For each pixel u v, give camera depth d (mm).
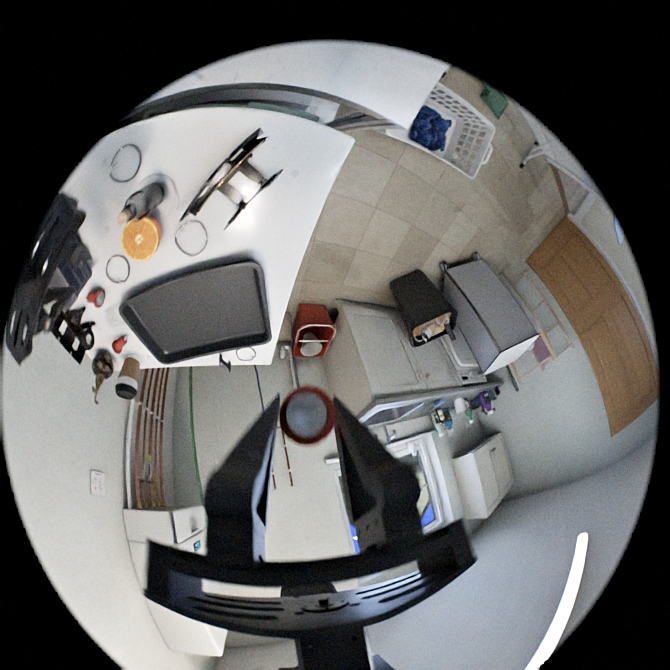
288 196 195
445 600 768
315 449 1440
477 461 1537
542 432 1358
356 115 161
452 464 1796
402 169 594
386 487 70
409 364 1318
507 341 914
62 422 182
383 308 1615
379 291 1469
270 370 1597
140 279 202
